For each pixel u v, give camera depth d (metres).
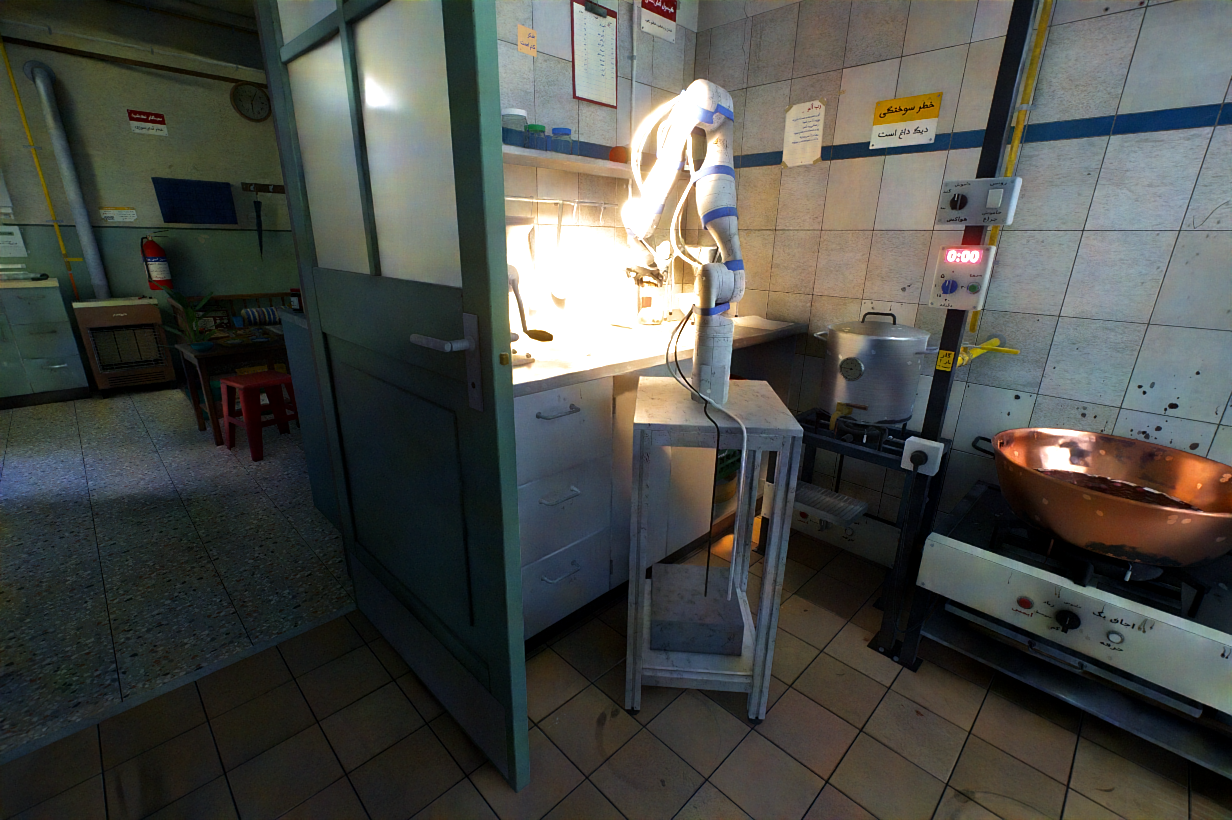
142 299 4.033
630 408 1.600
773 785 1.260
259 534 2.259
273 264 4.816
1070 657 1.334
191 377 3.293
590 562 1.638
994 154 1.240
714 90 1.225
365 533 1.605
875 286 2.025
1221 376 1.457
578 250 2.147
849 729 1.408
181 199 4.211
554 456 1.428
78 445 3.145
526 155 1.641
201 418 3.377
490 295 0.870
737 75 2.233
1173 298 1.489
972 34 1.674
